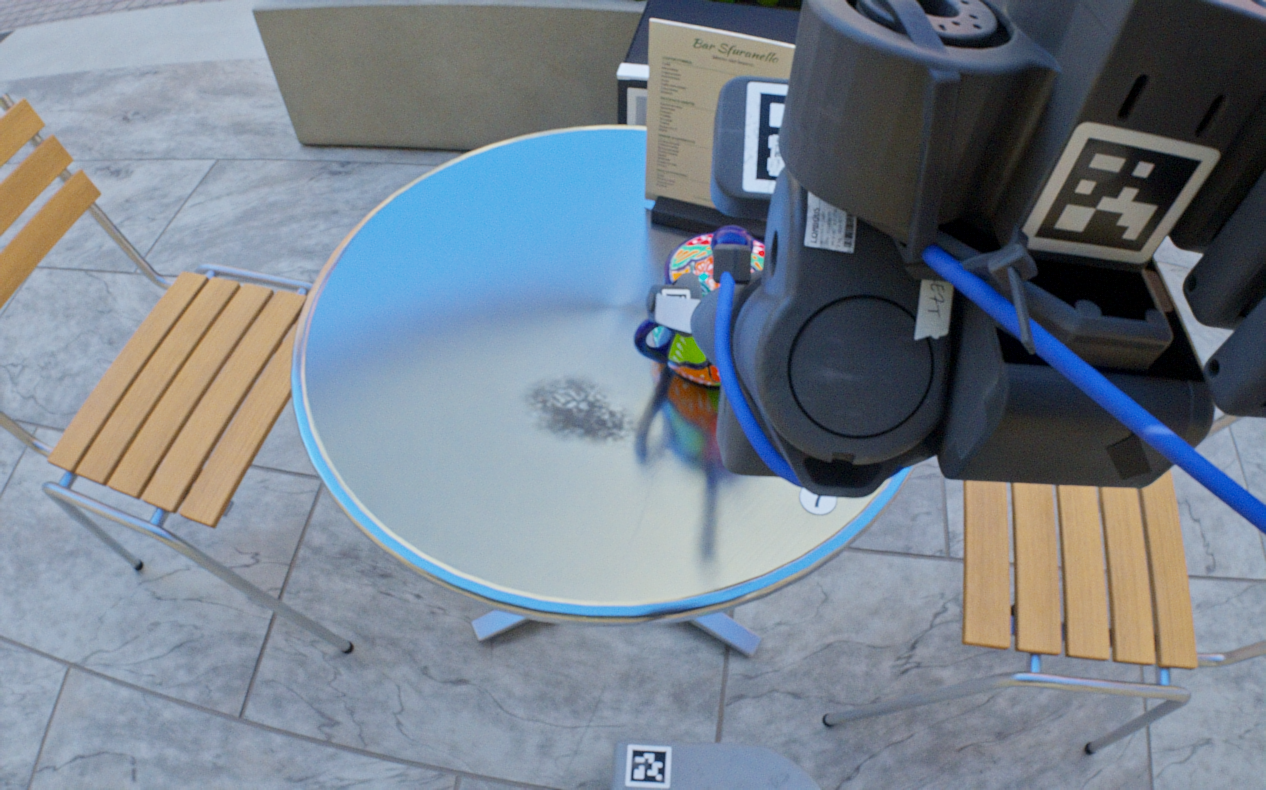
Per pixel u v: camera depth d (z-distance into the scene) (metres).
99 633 1.152
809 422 0.155
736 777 0.944
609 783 1.074
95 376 1.486
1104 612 0.791
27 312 1.599
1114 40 0.088
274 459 1.384
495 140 1.895
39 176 0.835
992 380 0.135
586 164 0.787
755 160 0.231
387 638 1.194
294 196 1.840
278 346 0.998
